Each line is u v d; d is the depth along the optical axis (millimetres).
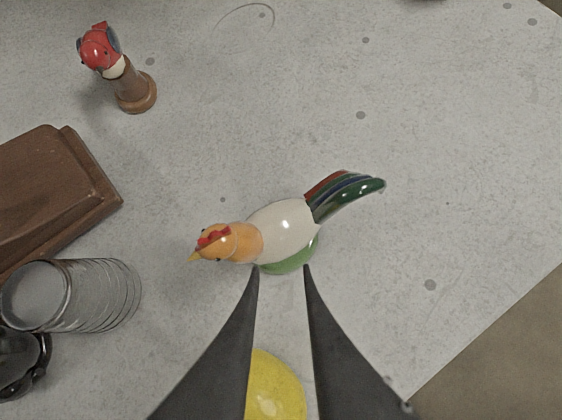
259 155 371
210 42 418
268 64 402
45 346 328
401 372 302
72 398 321
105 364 327
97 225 366
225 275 339
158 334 329
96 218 345
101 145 392
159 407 98
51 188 321
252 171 367
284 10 421
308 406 301
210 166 373
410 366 302
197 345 323
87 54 298
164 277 344
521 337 957
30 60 435
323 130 372
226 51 412
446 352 303
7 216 307
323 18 412
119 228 363
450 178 345
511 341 957
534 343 951
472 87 370
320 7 417
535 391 920
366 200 347
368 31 401
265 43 410
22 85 426
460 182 343
